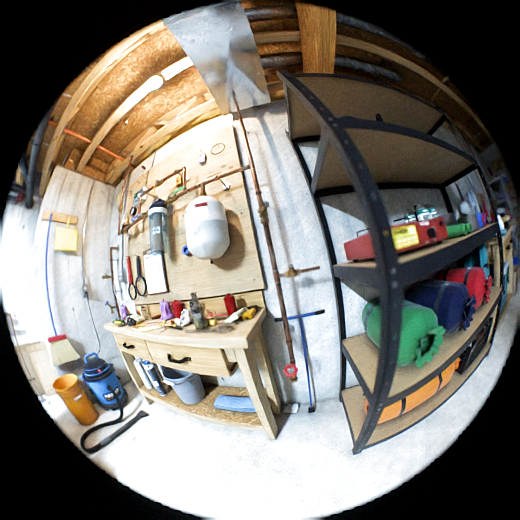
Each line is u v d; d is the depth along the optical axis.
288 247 0.728
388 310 0.224
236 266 0.736
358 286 0.656
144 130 0.855
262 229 0.755
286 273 0.572
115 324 0.631
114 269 1.038
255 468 0.217
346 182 0.613
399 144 0.278
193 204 0.565
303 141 0.702
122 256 0.976
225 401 0.586
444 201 0.493
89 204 0.780
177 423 0.493
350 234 0.670
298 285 0.716
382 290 0.246
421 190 0.554
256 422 0.449
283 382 0.712
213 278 0.759
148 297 0.864
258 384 0.477
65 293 0.479
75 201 0.588
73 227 0.608
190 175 0.815
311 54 0.239
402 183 0.578
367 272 0.312
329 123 0.245
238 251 0.736
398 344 0.209
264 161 0.761
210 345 0.423
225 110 0.699
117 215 1.058
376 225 0.231
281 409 0.663
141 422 0.379
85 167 0.627
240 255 0.734
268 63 0.400
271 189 0.750
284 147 0.740
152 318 0.742
